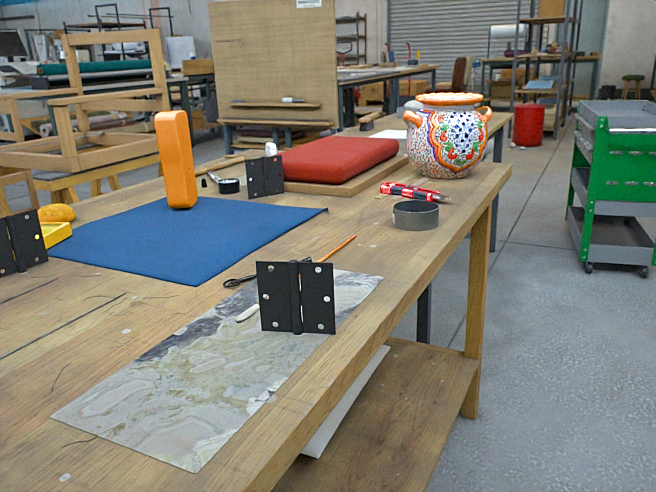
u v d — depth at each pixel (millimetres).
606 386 1828
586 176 3174
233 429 475
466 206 1098
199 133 7916
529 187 4337
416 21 11337
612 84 10171
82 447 461
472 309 1570
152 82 5896
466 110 1273
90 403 518
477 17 10797
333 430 1260
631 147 2446
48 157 2490
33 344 630
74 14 15547
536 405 1746
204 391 529
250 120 5103
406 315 2359
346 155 1292
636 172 2474
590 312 2325
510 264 2856
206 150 6520
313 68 4739
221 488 412
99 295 753
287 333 632
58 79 4938
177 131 1072
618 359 1979
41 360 596
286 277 610
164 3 14056
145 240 964
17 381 559
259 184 1213
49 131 7209
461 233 995
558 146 5949
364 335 623
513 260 2907
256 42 4906
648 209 2518
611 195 2538
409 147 1328
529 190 4250
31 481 426
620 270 2732
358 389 1402
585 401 1757
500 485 1437
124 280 800
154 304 720
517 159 5376
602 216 3233
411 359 1628
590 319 2267
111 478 426
